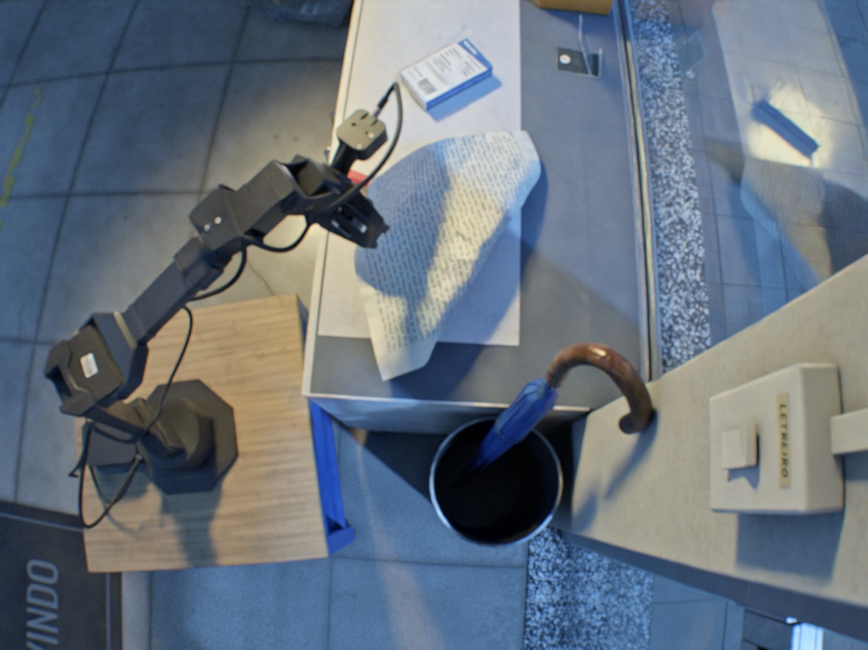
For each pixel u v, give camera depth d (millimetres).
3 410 1427
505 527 1181
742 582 504
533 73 1038
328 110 1659
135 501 1017
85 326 655
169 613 1302
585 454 887
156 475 1022
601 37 1064
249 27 1750
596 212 966
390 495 1388
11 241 1561
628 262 943
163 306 630
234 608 1311
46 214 1583
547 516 930
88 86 1705
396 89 653
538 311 922
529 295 928
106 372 638
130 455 987
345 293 927
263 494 1026
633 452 658
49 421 1422
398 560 1348
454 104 1018
